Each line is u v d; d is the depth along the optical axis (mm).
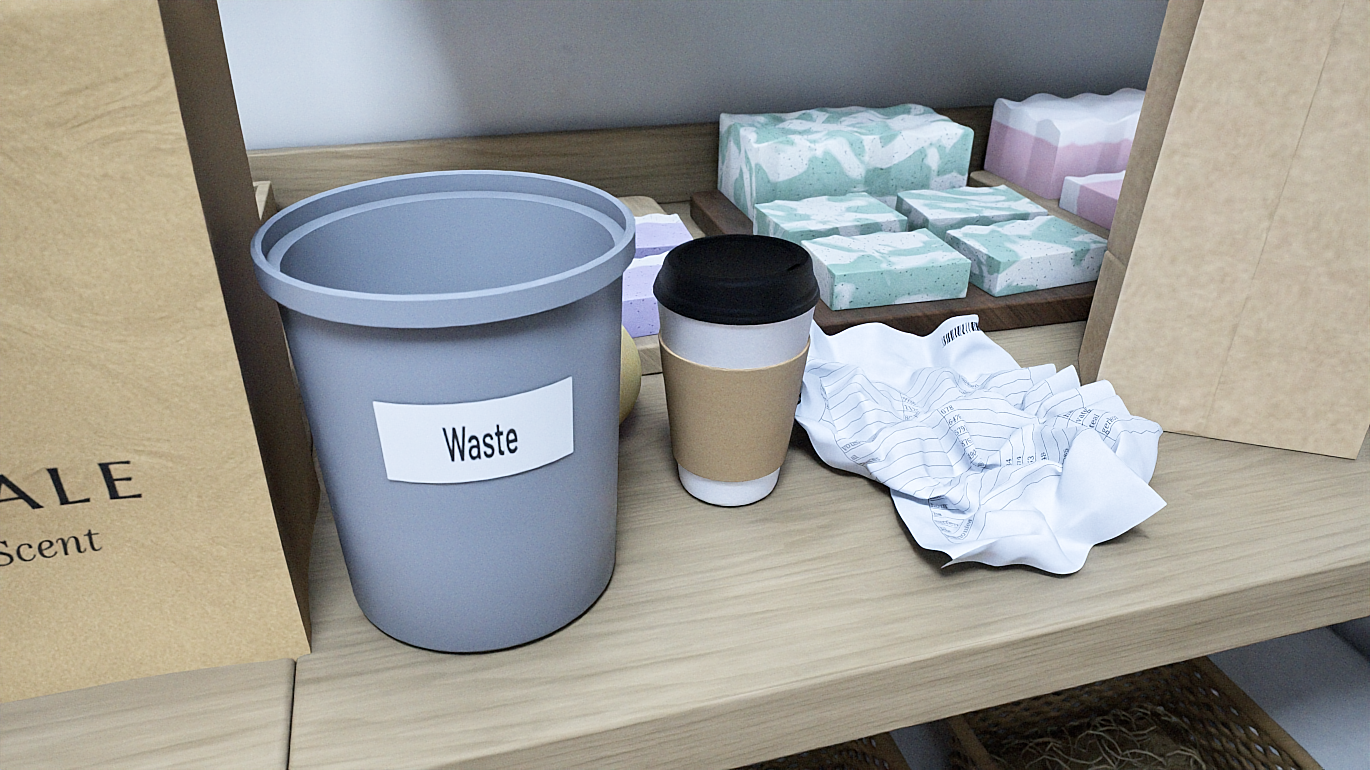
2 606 304
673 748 325
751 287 353
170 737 303
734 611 357
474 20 682
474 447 289
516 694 321
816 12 749
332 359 279
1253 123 406
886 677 339
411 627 330
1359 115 396
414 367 273
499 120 720
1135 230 480
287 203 689
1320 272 423
